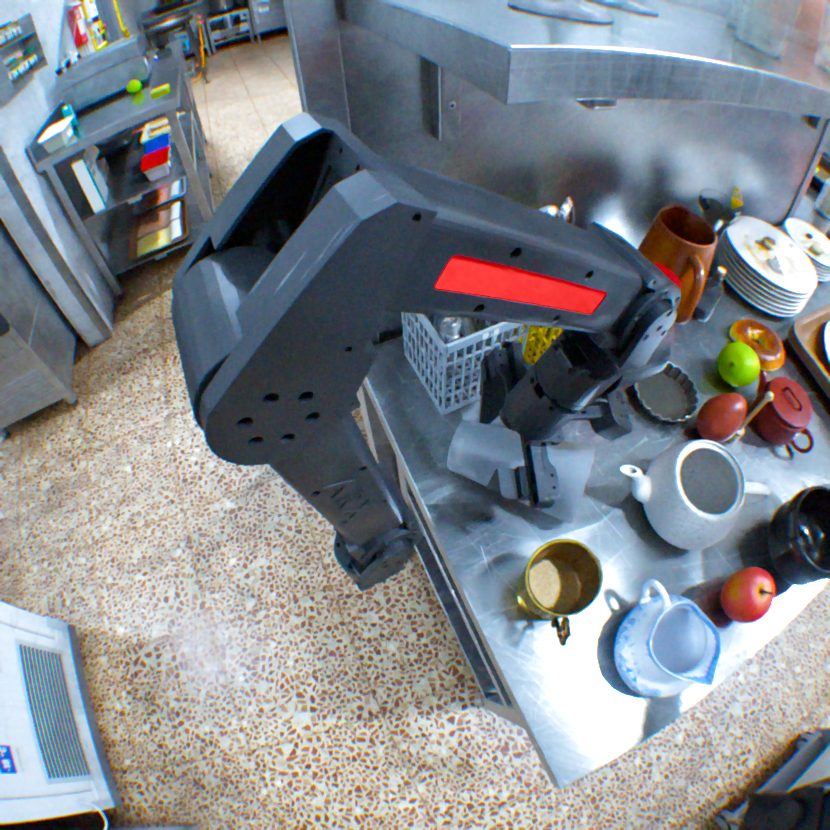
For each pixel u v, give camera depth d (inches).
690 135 21.45
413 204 4.91
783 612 16.38
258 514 56.79
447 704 43.86
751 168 25.54
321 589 51.53
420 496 21.22
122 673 45.01
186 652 47.11
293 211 7.74
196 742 40.99
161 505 57.64
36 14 46.67
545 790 37.32
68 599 49.87
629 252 10.58
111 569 52.56
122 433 64.06
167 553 53.98
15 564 52.08
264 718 43.14
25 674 32.45
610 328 11.29
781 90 7.93
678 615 16.95
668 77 7.13
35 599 49.41
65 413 66.70
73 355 67.88
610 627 17.39
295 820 36.26
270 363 5.74
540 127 18.57
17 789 21.05
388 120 16.10
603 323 10.63
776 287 24.11
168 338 73.93
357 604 50.48
